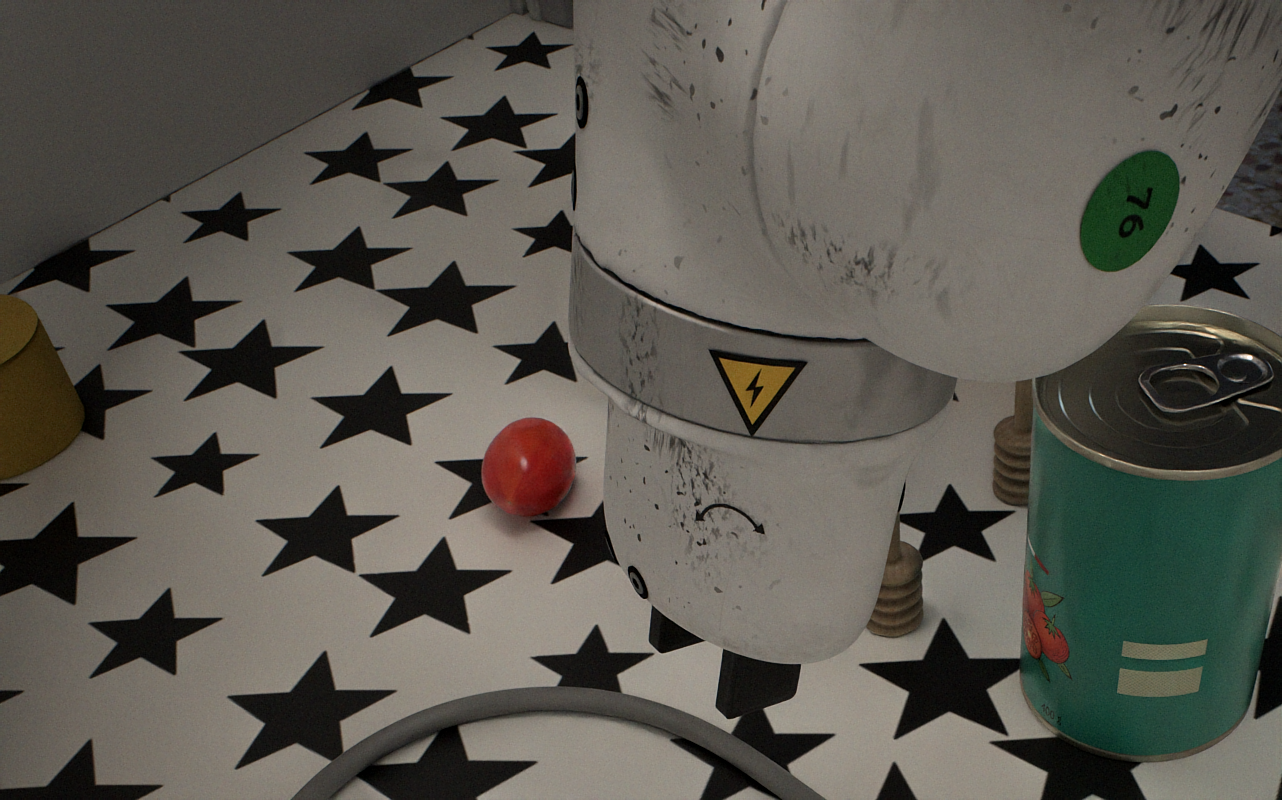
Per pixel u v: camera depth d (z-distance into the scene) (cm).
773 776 45.9
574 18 26.7
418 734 47.7
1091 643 43.8
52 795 47.0
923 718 48.3
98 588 53.0
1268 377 41.2
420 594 52.5
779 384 27.5
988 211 21.6
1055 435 39.9
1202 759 47.0
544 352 61.5
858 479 29.5
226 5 68.5
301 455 57.6
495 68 77.6
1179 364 41.7
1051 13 19.9
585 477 56.4
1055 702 46.7
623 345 28.0
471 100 75.4
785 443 28.3
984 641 50.5
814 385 27.6
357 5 73.9
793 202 22.9
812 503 29.6
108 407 59.8
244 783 47.1
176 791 47.0
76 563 53.9
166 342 62.5
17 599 52.7
